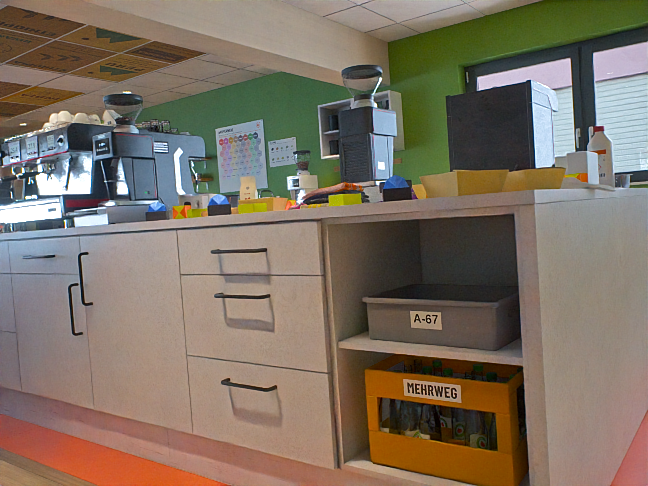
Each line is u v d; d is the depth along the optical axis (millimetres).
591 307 1639
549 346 1306
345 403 1662
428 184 1523
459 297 1756
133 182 3244
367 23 5013
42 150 3449
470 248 1948
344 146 3024
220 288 1864
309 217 1620
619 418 1902
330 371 1643
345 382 1665
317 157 6228
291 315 1694
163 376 2073
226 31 3902
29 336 2634
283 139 6480
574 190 1525
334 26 4916
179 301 1990
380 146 3002
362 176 2972
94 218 3139
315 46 4693
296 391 1704
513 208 1306
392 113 3102
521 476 1458
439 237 2012
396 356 1765
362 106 3008
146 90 6876
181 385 2017
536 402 1282
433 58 5355
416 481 1510
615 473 1826
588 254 1631
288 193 6505
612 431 1810
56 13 3216
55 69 5780
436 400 1504
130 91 6870
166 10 3507
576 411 1474
